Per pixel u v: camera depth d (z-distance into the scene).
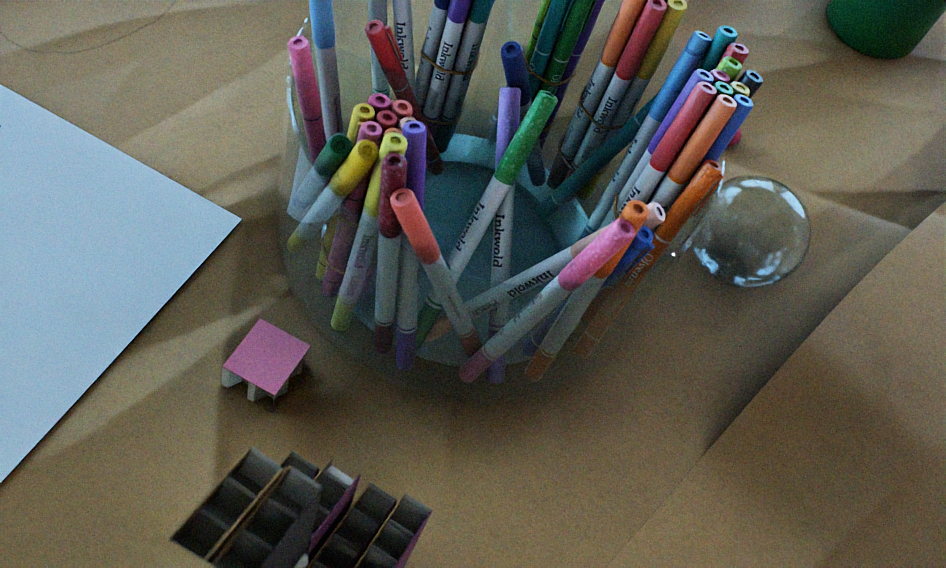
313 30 0.609
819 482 0.687
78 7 0.781
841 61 0.938
